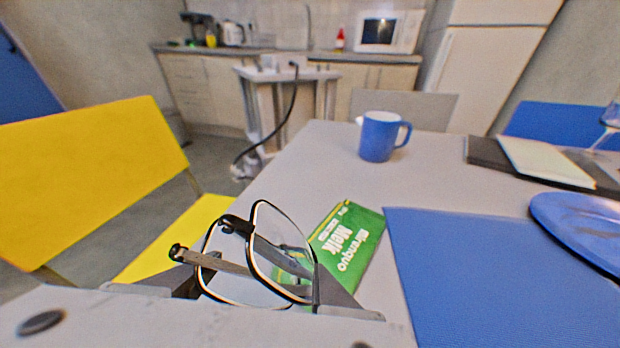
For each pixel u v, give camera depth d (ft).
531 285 0.659
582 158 1.395
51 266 3.102
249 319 0.170
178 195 4.621
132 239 3.558
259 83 2.479
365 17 4.715
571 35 3.466
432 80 4.673
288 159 1.385
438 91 4.762
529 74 4.207
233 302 0.315
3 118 2.983
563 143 2.109
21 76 3.072
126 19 5.466
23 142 1.117
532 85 4.079
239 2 6.531
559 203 0.996
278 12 6.395
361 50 5.097
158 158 1.863
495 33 3.973
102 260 3.205
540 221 0.854
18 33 3.892
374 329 0.174
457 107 4.842
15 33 3.861
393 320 0.576
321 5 6.007
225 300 0.307
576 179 1.100
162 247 1.778
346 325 0.175
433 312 0.582
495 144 1.568
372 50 5.035
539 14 3.692
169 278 0.278
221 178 5.262
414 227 0.851
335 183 1.154
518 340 0.531
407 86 5.006
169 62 6.399
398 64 4.801
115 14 5.227
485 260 0.732
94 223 1.419
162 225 3.848
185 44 6.215
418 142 1.714
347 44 6.377
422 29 5.725
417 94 2.369
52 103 3.410
